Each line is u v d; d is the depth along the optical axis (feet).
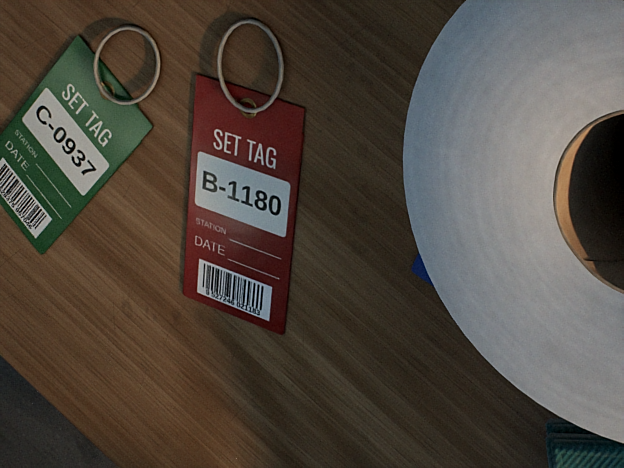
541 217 1.094
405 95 2.017
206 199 2.277
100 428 2.615
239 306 2.321
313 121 2.117
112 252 2.436
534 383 1.151
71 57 2.323
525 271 1.118
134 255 2.411
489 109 1.084
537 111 1.063
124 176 2.358
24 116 2.428
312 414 2.325
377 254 2.142
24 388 7.153
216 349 2.387
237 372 2.381
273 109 2.144
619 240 1.133
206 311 2.368
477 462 2.181
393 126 2.046
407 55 1.992
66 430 7.095
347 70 2.054
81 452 7.095
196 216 2.301
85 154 2.383
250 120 2.174
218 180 2.250
